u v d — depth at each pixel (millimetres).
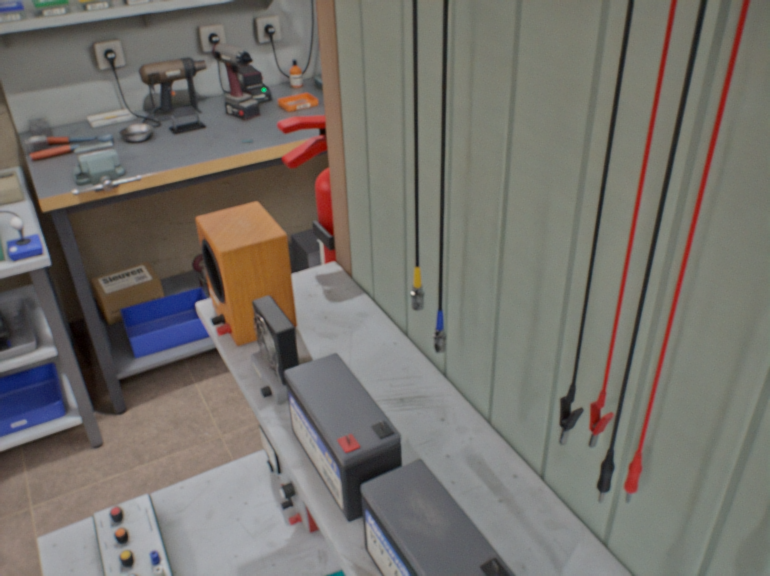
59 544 1132
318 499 762
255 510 1175
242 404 2559
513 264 712
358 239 1057
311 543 1119
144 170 2161
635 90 510
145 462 2345
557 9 556
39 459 2370
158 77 2442
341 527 731
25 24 2172
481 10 641
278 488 1212
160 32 2509
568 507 752
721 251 484
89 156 1993
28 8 2287
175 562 1099
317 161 3079
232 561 1097
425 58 748
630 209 548
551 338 691
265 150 2279
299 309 1052
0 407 2357
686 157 488
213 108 2593
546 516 735
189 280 2930
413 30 655
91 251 2795
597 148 561
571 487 736
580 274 624
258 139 2337
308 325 1018
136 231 2843
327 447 719
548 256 657
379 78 851
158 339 2519
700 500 571
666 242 526
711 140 428
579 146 578
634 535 663
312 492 770
